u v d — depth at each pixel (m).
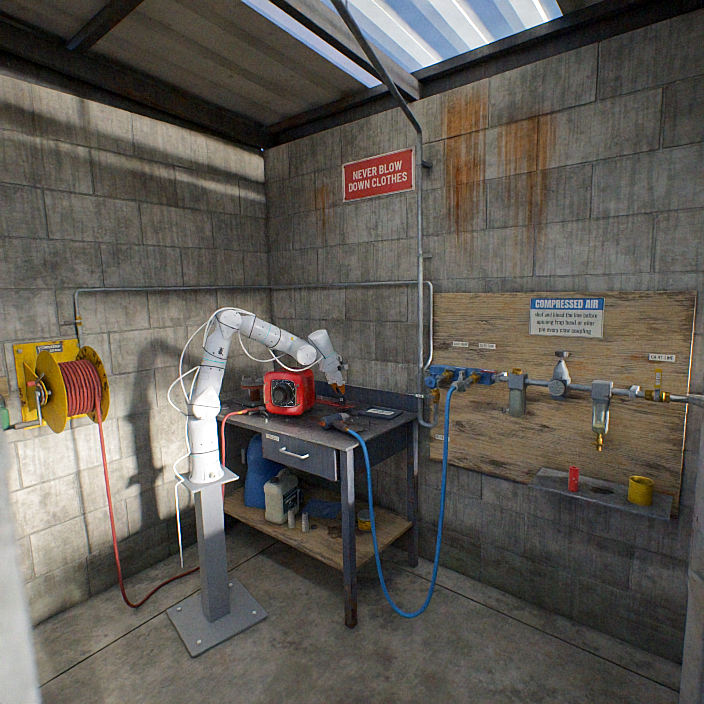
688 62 1.588
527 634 2.022
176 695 1.758
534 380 1.963
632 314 1.773
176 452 2.667
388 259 2.494
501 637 2.008
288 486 2.504
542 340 2.003
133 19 1.910
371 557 2.179
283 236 3.000
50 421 1.959
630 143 1.725
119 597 2.332
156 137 2.441
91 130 2.187
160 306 2.525
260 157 3.005
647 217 1.721
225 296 2.862
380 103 2.481
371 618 2.142
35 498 2.107
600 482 1.900
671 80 1.624
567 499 2.042
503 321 2.104
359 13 1.882
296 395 2.294
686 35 1.583
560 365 1.878
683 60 1.596
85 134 2.167
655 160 1.683
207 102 2.733
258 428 2.339
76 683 1.823
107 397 1.944
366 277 2.605
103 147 2.234
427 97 2.301
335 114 2.686
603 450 1.901
